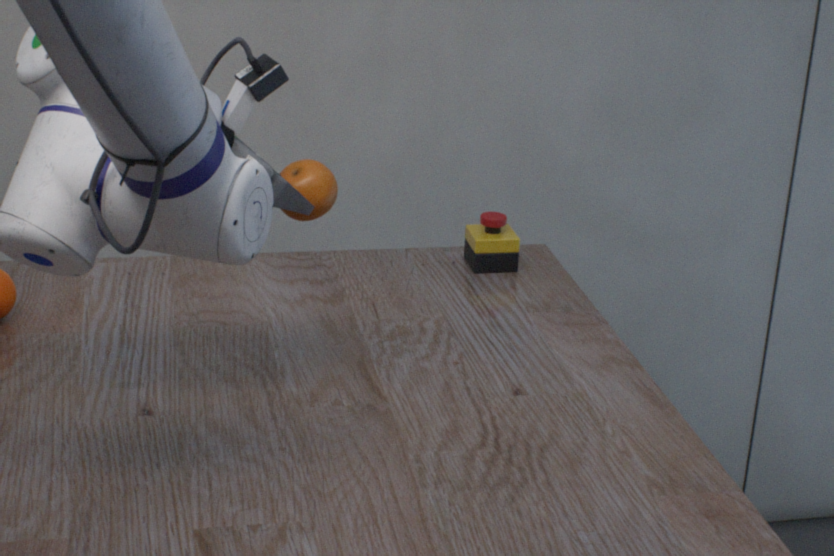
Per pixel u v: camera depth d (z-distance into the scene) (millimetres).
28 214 1246
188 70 1105
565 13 2245
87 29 992
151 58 1046
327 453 1493
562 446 1530
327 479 1442
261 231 1271
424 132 2271
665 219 2430
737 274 2504
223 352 1720
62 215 1251
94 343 1729
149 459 1465
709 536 1370
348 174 2271
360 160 2266
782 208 2472
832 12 2341
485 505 1407
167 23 1060
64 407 1566
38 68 1276
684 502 1429
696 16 2296
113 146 1119
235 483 1426
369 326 1813
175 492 1405
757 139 2408
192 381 1641
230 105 1428
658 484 1461
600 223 2405
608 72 2300
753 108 2383
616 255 2436
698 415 2605
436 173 2304
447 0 2195
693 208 2433
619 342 1799
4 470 1431
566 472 1476
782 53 2355
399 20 2190
